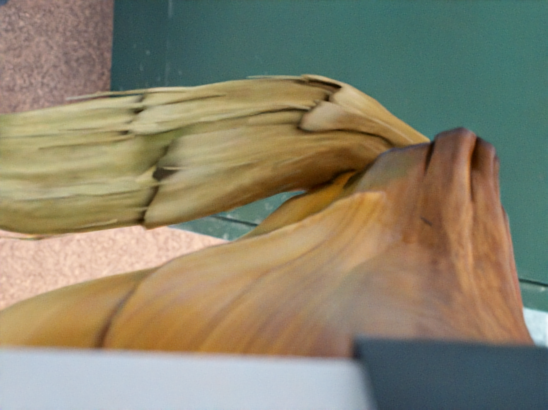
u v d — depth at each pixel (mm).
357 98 148
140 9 1269
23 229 135
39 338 108
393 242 127
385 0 1025
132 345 103
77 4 1279
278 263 118
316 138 140
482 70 957
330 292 113
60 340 106
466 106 969
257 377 54
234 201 137
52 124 142
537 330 1700
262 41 1132
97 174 139
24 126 142
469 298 122
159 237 1363
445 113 984
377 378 51
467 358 55
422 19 998
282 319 105
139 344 103
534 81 923
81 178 138
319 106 142
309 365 56
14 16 1242
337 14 1064
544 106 918
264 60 1130
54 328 108
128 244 1343
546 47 915
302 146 139
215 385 53
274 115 143
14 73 1249
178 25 1216
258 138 141
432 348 56
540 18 918
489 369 53
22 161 138
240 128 141
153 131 141
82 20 1284
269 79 149
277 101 147
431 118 994
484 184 138
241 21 1151
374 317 109
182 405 50
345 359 101
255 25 1138
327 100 148
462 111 972
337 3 1064
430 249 127
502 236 135
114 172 139
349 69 1056
